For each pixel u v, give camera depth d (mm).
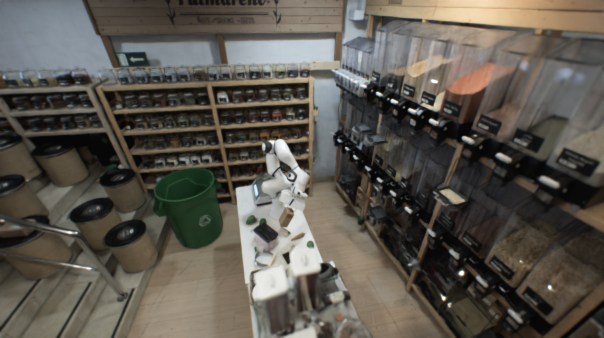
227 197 3824
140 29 2569
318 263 1024
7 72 2457
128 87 2647
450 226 1838
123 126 3086
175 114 3170
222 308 2444
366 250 3021
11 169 2505
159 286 2629
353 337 991
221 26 2676
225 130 3385
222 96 2880
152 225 3098
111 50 2633
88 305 2207
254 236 2121
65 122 2768
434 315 2257
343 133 3235
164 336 2239
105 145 3248
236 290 2597
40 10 2449
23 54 2609
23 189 2239
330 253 2983
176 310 2427
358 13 2777
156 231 3018
